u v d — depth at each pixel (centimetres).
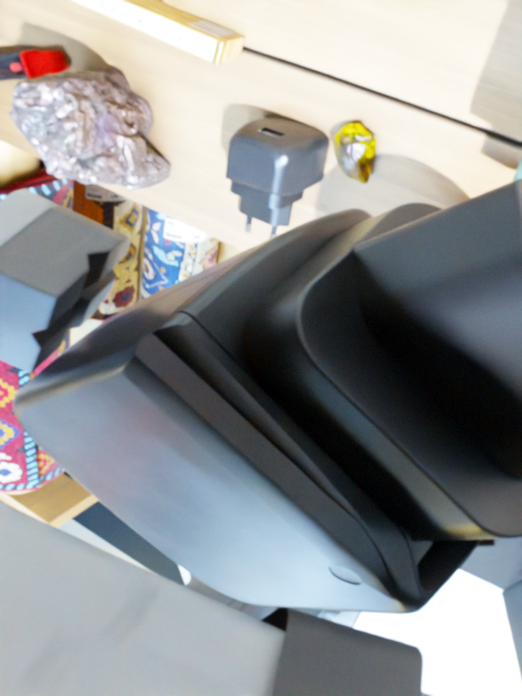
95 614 6.1
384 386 7.8
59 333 10.5
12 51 59.4
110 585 6.3
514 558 9.8
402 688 6.3
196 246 143.6
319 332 7.6
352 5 42.4
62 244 9.9
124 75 54.5
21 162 93.5
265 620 7.3
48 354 10.7
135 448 9.2
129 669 5.9
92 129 50.6
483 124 42.1
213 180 55.3
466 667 86.4
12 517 6.5
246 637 6.4
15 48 59.1
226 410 8.1
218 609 6.5
